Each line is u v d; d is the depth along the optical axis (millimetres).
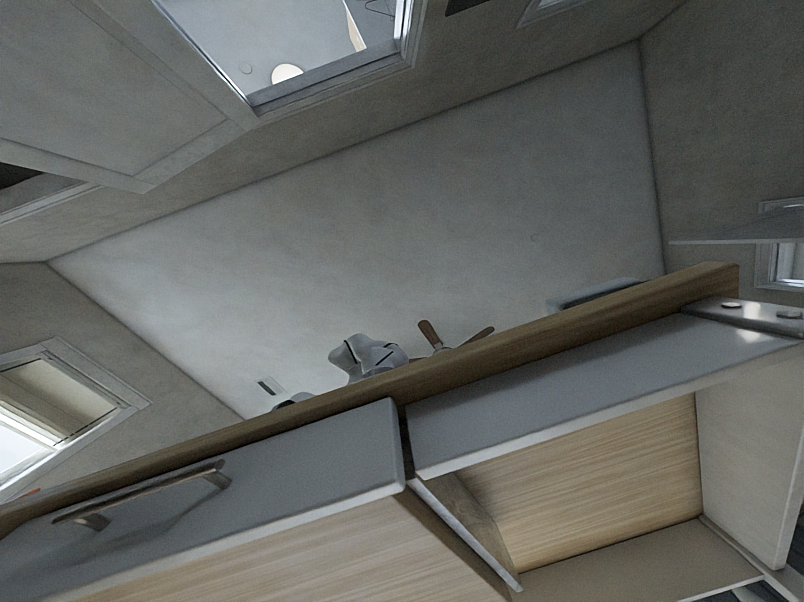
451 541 201
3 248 1508
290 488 167
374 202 1989
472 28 1097
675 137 1884
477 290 2394
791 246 2593
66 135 783
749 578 335
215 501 179
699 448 324
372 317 2384
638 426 295
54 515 231
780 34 1288
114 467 257
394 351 547
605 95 1875
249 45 1557
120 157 958
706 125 1704
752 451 257
